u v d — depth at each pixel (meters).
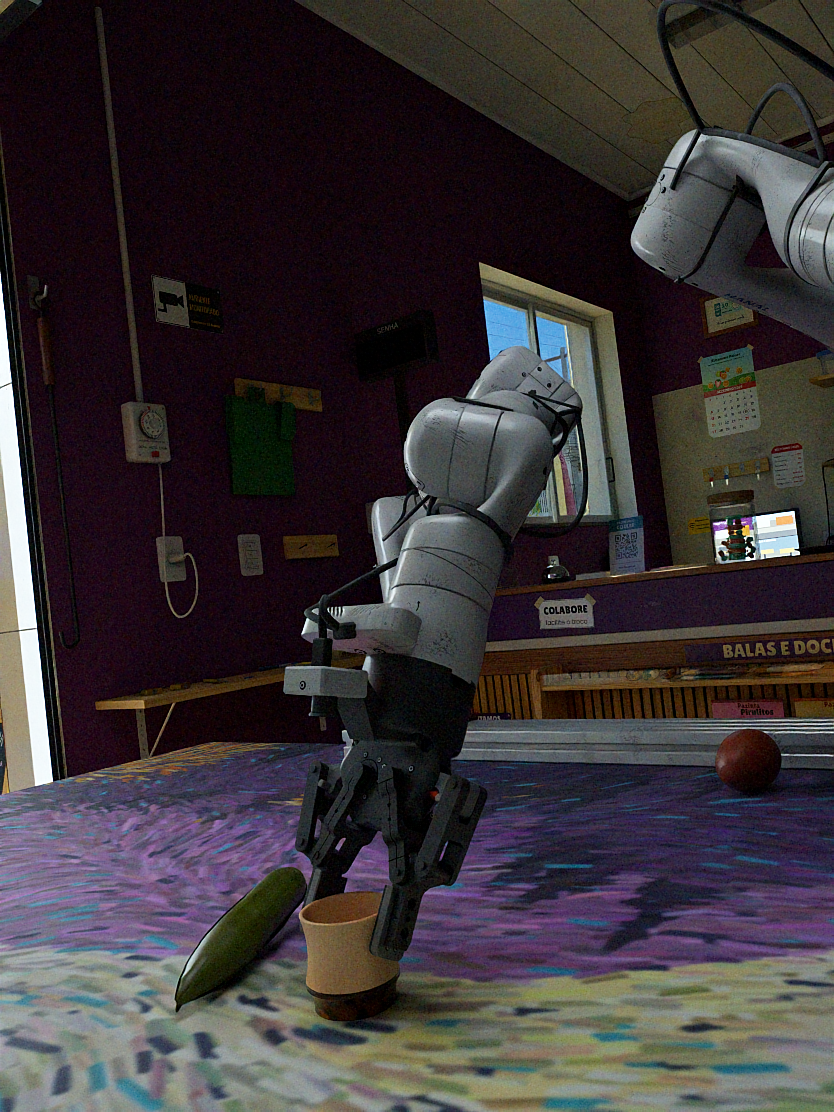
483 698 2.718
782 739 0.977
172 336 2.472
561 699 2.524
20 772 2.221
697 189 0.691
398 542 1.284
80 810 1.207
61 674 2.115
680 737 1.048
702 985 0.503
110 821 1.115
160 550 2.356
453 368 3.500
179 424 2.458
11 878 0.902
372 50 3.323
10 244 2.138
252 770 1.359
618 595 2.429
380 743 0.575
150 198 2.467
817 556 2.108
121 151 2.410
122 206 2.370
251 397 2.617
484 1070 0.441
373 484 3.056
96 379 2.274
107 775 1.471
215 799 1.175
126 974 0.617
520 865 0.753
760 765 0.876
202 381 2.536
